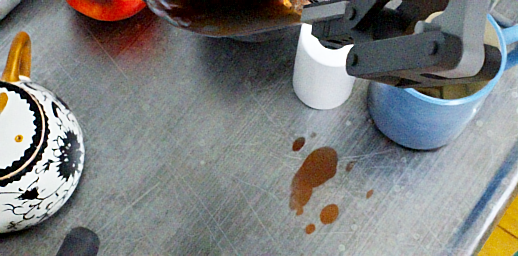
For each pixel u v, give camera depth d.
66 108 0.684
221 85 0.732
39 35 0.741
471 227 0.692
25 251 0.678
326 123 0.724
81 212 0.690
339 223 0.695
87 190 0.696
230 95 0.729
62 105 0.682
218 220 0.692
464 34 0.328
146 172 0.703
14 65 0.669
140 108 0.722
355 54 0.368
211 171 0.706
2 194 0.639
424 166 0.715
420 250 0.690
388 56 0.350
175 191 0.699
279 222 0.694
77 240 0.596
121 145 0.710
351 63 0.368
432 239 0.694
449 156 0.718
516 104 0.737
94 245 0.600
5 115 0.646
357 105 0.731
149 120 0.719
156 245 0.683
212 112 0.723
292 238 0.690
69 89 0.726
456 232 0.696
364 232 0.693
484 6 0.332
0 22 0.744
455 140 0.723
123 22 0.749
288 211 0.697
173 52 0.741
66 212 0.690
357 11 0.374
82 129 0.714
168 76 0.733
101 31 0.745
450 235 0.695
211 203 0.697
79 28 0.745
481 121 0.730
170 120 0.720
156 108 0.723
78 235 0.597
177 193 0.698
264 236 0.689
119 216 0.690
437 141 0.700
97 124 0.716
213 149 0.712
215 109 0.724
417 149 0.719
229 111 0.724
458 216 0.701
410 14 0.378
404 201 0.704
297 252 0.686
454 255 0.684
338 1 0.390
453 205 0.704
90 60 0.735
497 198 0.701
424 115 0.658
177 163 0.707
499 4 0.769
